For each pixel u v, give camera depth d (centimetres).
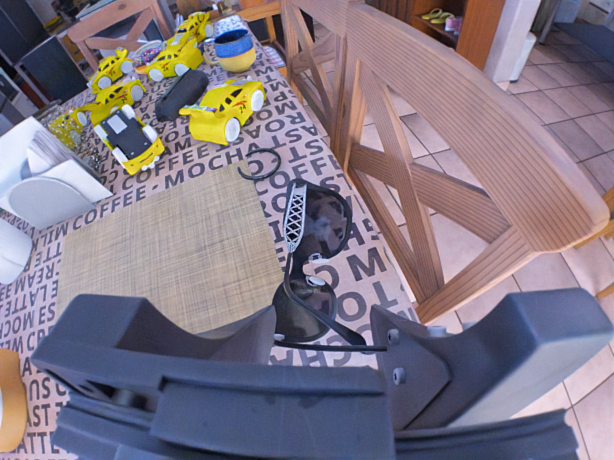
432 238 41.0
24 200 38.8
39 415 30.1
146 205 42.2
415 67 28.4
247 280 33.3
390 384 10.4
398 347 9.5
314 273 32.3
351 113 50.7
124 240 40.0
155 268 36.6
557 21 155.4
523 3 87.0
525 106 134.2
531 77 146.2
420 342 7.5
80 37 93.7
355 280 30.8
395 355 9.8
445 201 34.0
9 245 40.1
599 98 127.2
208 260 35.5
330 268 32.1
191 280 34.7
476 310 94.1
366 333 28.1
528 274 94.3
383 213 55.0
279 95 48.5
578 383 70.7
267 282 32.7
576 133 118.1
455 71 22.8
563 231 17.1
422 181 37.8
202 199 40.2
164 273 36.0
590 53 154.0
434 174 34.6
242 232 36.3
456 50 123.0
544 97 135.4
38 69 61.9
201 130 43.2
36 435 28.8
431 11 134.8
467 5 97.7
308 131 42.5
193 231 38.0
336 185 36.8
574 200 15.3
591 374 70.1
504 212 23.5
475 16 103.2
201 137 44.6
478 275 30.1
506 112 19.2
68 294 37.9
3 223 39.9
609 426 58.8
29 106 216.8
